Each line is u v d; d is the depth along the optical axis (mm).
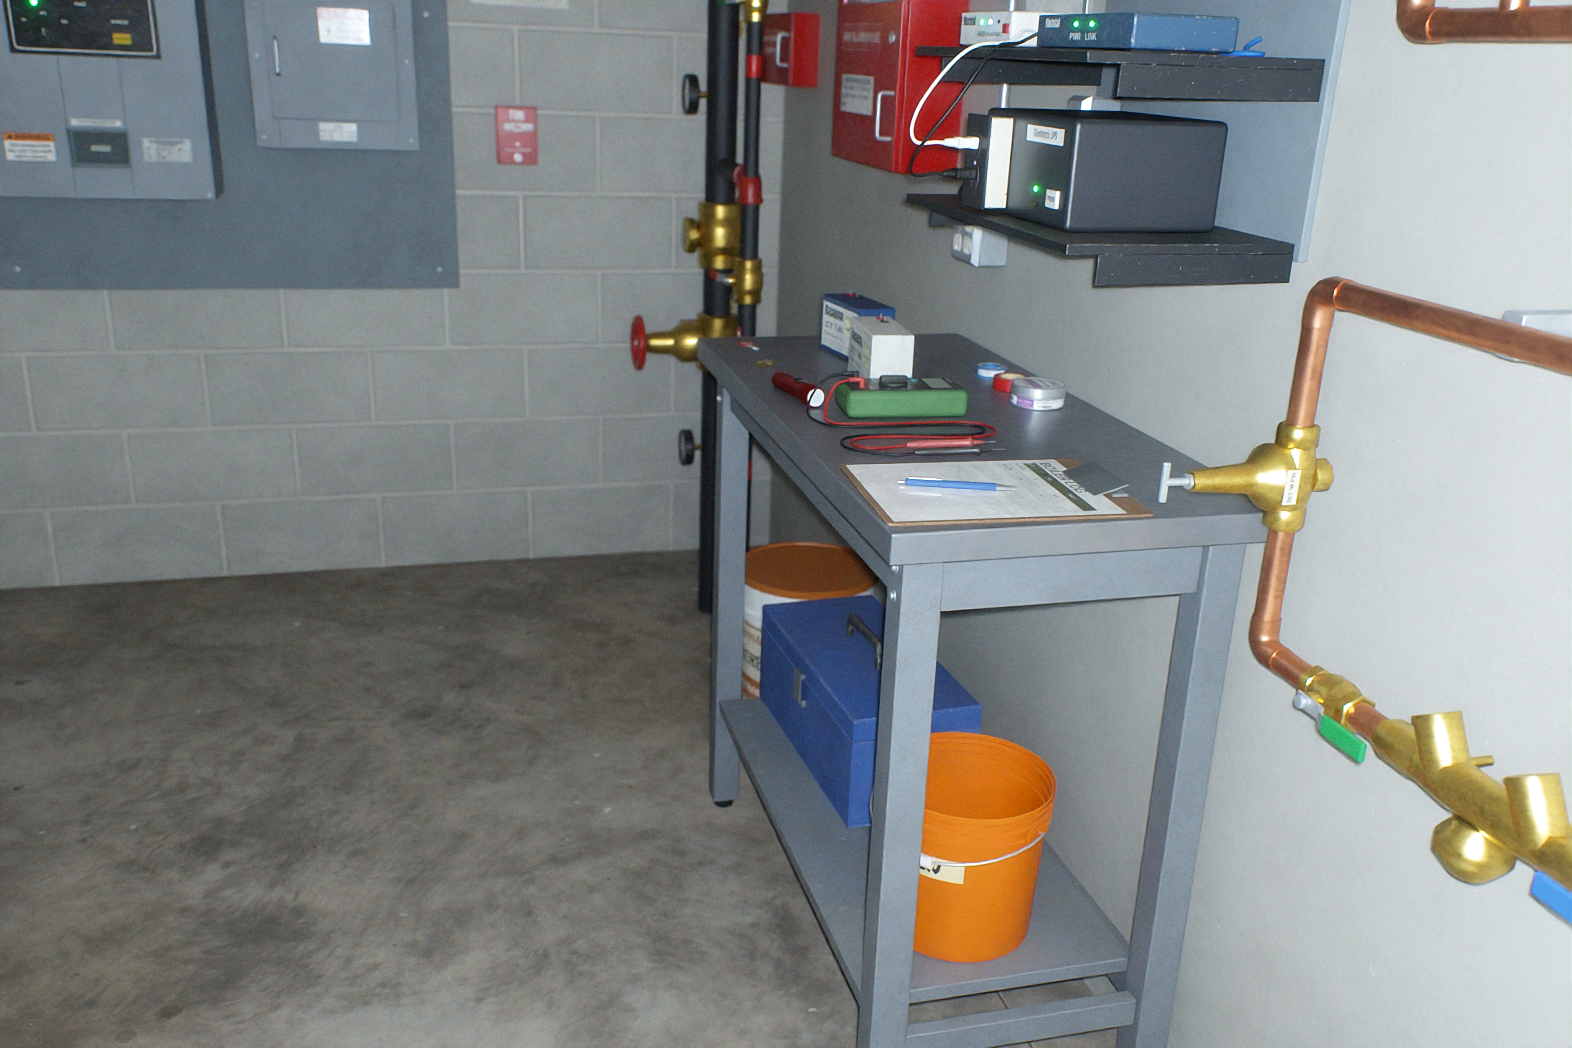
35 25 2982
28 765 2730
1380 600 1482
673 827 2600
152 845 2481
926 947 1869
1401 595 1450
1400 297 1276
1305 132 1544
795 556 2971
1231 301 1719
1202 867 1856
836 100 2807
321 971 2167
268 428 3597
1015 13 1724
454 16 3383
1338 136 1508
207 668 3167
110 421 3486
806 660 2310
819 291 3439
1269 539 1479
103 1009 2069
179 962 2177
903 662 1572
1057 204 1596
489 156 3513
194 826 2544
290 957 2197
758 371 2187
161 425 3522
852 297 2326
